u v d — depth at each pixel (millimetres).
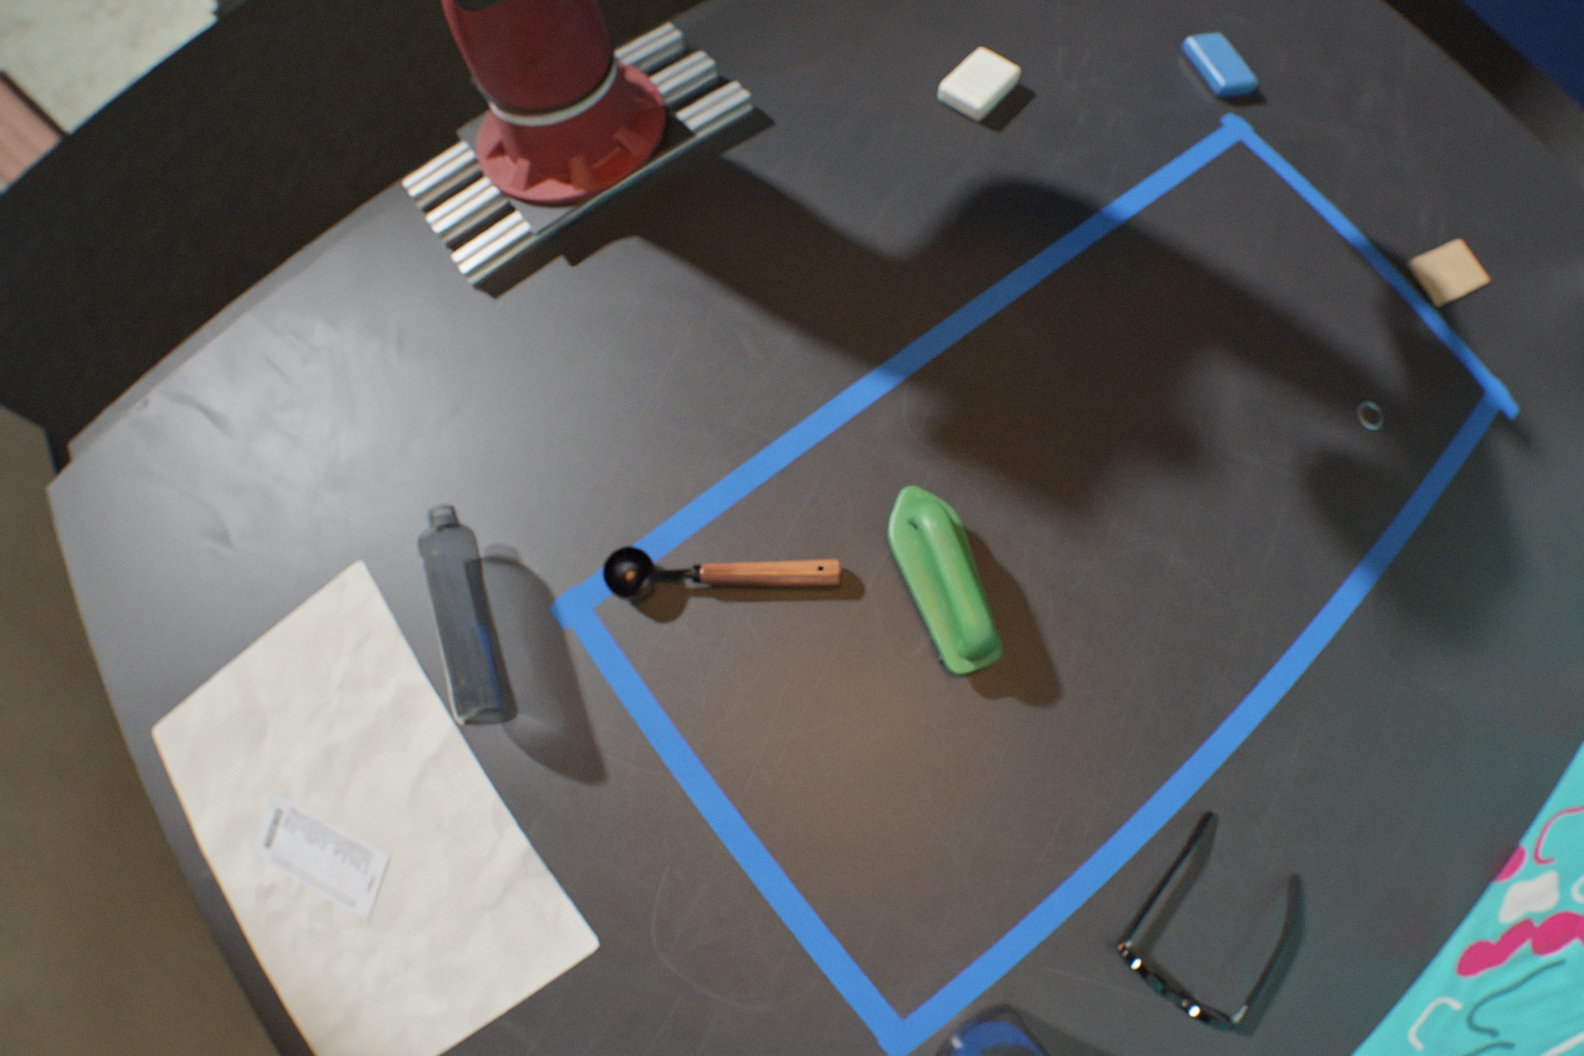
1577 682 643
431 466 738
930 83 873
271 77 2134
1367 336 766
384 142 2008
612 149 786
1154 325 770
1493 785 618
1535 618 666
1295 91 878
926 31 902
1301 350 761
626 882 622
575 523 718
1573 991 409
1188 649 672
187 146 2063
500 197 809
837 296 784
